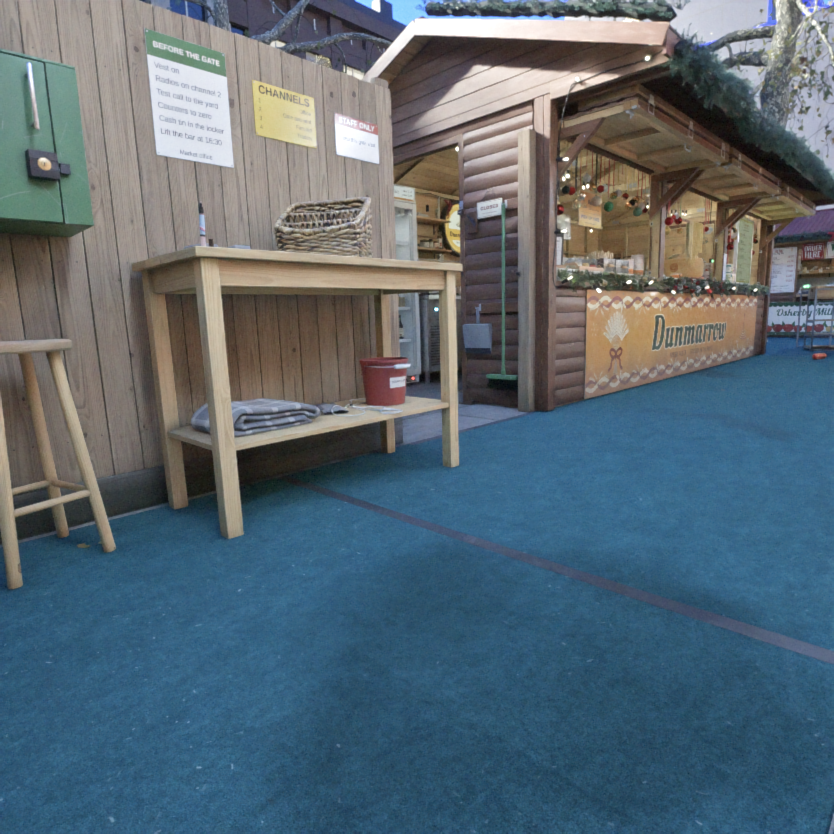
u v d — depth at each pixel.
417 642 1.157
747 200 6.025
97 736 0.911
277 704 0.980
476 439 3.054
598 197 4.336
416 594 1.360
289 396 2.472
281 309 2.396
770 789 0.767
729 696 0.959
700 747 0.849
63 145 1.544
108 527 1.665
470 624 1.219
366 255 2.147
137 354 1.993
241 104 2.167
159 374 1.952
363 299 2.714
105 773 0.833
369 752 0.863
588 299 4.155
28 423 1.775
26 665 1.111
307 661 1.103
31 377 1.642
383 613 1.276
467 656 1.103
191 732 0.916
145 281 1.906
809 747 0.838
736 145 5.459
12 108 1.452
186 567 1.550
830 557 1.476
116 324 1.931
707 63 2.902
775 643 1.105
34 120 1.456
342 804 0.770
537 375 3.839
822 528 1.672
